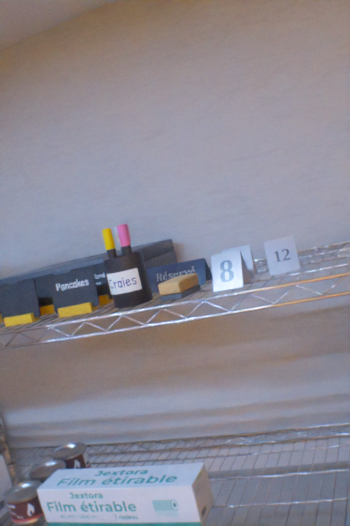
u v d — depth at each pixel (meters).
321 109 1.134
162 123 1.251
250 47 1.162
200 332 1.293
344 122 1.123
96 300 0.947
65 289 0.964
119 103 1.277
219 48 1.184
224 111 1.201
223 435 1.295
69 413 1.447
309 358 1.217
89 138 1.315
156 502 0.931
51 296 1.060
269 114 1.171
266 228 1.208
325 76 1.121
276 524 1.300
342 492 1.234
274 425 1.266
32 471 1.173
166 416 1.354
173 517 0.925
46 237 1.392
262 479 1.295
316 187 1.161
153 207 1.287
